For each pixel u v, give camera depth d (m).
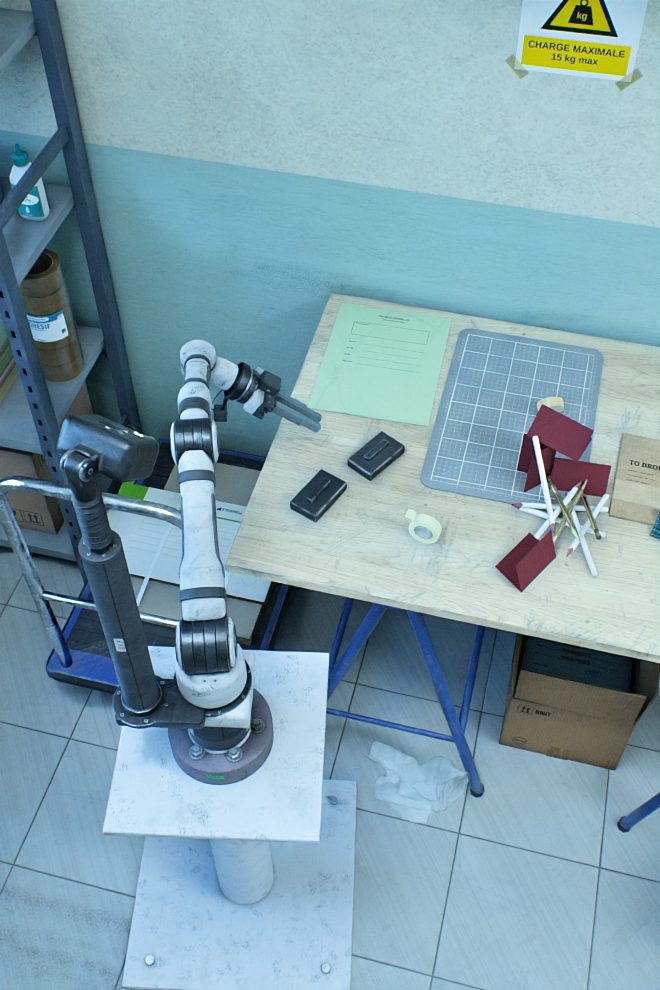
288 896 2.244
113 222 2.374
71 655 2.413
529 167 2.019
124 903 2.248
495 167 2.037
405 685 2.576
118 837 2.338
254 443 2.821
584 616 1.809
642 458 2.028
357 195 2.161
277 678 1.855
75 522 2.560
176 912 2.223
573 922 2.222
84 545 1.320
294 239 2.284
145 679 1.535
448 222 2.155
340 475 2.009
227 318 2.507
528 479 1.952
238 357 2.595
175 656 1.603
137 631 1.449
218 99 2.077
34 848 2.323
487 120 1.969
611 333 2.261
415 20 1.862
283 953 2.171
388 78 1.956
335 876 2.270
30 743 2.480
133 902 2.249
